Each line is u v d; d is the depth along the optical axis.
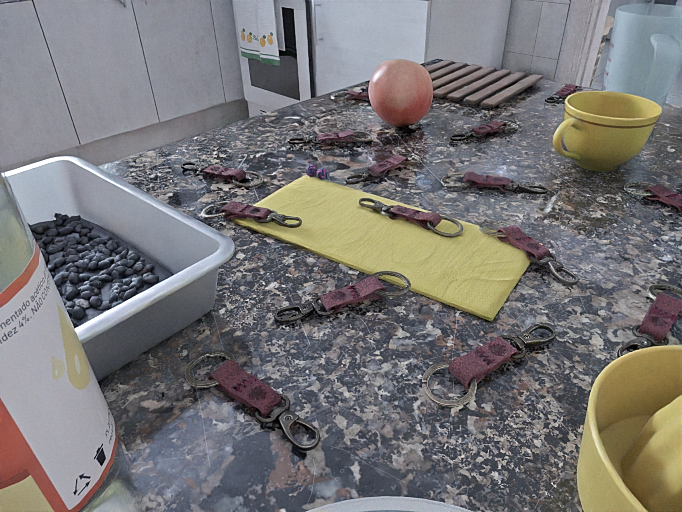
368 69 1.998
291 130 0.630
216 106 2.702
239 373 0.292
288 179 0.516
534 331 0.327
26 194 0.432
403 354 0.312
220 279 0.379
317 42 2.133
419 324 0.334
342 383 0.294
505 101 0.706
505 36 2.125
